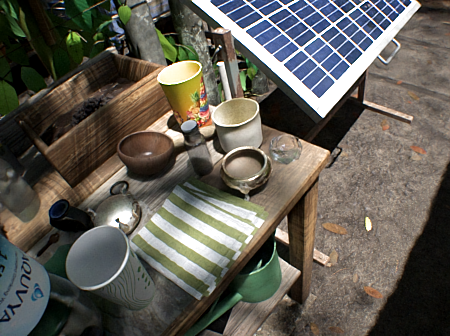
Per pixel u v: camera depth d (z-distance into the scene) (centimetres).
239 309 79.0
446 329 89.5
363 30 91.3
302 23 82.3
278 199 45.7
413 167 140.1
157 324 35.2
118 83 74.2
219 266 39.1
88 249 33.8
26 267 20.7
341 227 125.7
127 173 55.2
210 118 59.4
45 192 55.7
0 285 17.6
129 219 44.2
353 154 152.7
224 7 75.0
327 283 110.6
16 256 20.1
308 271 87.0
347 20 90.4
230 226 43.2
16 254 20.3
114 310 37.1
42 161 63.1
